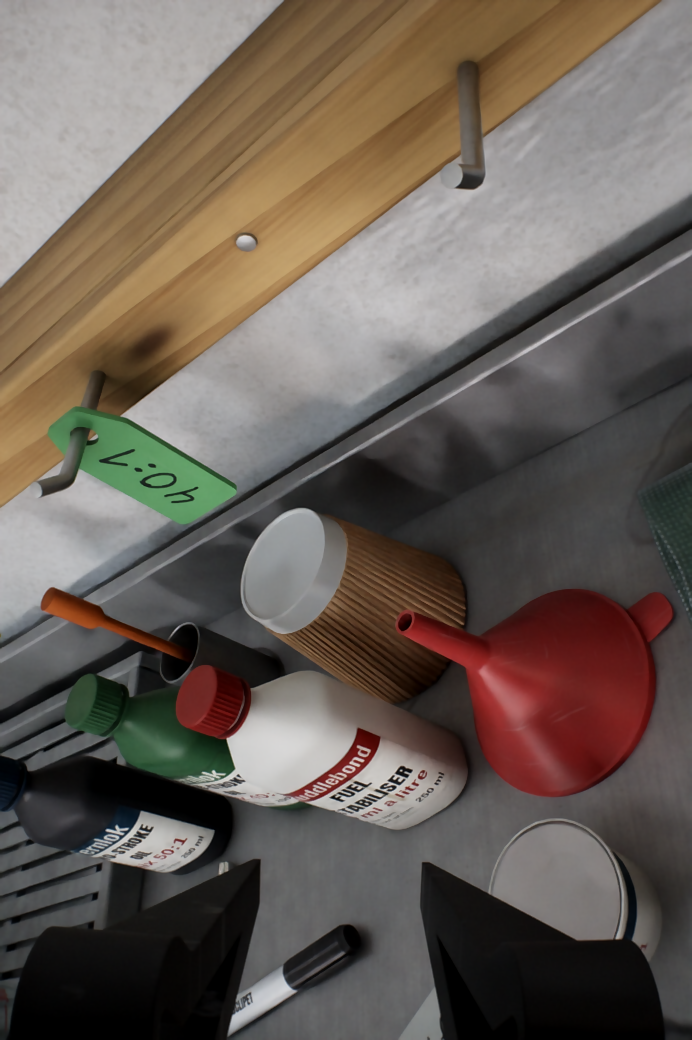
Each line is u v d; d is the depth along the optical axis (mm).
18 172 469
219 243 374
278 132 342
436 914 187
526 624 484
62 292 443
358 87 321
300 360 581
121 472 433
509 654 467
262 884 607
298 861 594
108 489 688
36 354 430
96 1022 127
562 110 446
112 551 757
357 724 472
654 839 441
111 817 586
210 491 444
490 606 572
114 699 520
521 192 483
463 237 506
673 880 426
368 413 623
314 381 597
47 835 585
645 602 494
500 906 174
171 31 412
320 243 374
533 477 593
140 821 599
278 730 455
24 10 404
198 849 632
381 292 537
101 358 426
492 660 465
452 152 342
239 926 183
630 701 467
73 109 442
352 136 336
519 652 468
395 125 332
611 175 475
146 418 624
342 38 338
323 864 578
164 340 417
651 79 434
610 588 517
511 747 485
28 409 453
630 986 131
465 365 587
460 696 559
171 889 668
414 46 309
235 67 407
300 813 611
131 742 536
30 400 448
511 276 528
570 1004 129
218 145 380
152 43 417
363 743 473
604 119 450
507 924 164
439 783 512
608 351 522
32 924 750
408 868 532
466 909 172
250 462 664
